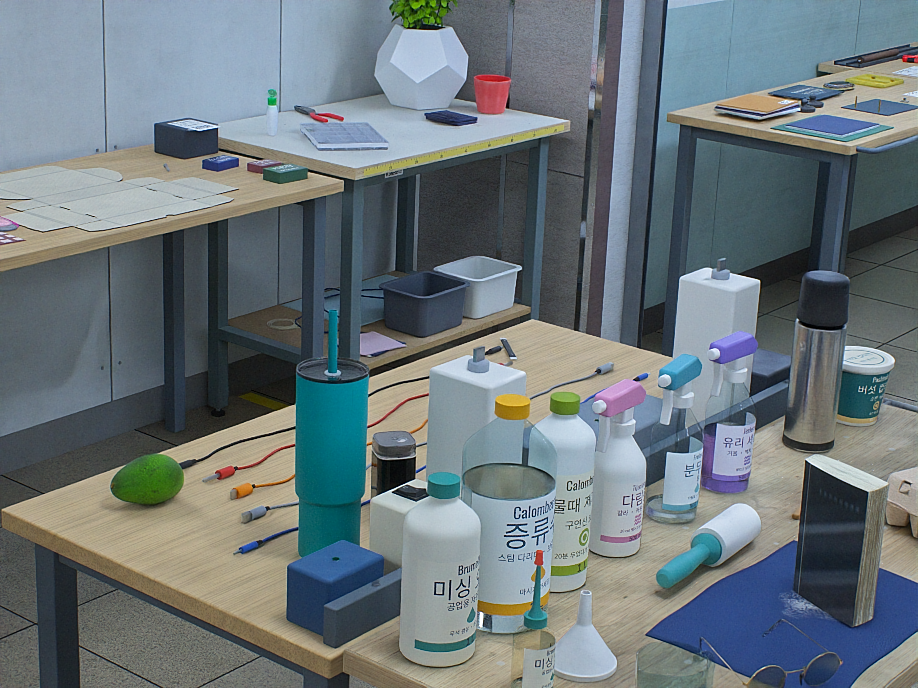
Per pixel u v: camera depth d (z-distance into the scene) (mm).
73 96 4341
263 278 5028
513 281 5036
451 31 5013
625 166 5213
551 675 1894
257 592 2167
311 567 2069
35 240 3628
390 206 5399
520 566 2017
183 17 4563
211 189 4089
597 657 1957
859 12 6399
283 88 4913
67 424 4568
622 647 2030
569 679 1951
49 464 4509
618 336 5406
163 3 4499
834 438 2655
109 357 4635
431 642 1954
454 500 1937
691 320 2709
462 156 4680
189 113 4657
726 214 5969
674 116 5216
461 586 1940
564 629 2066
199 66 4646
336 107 4991
